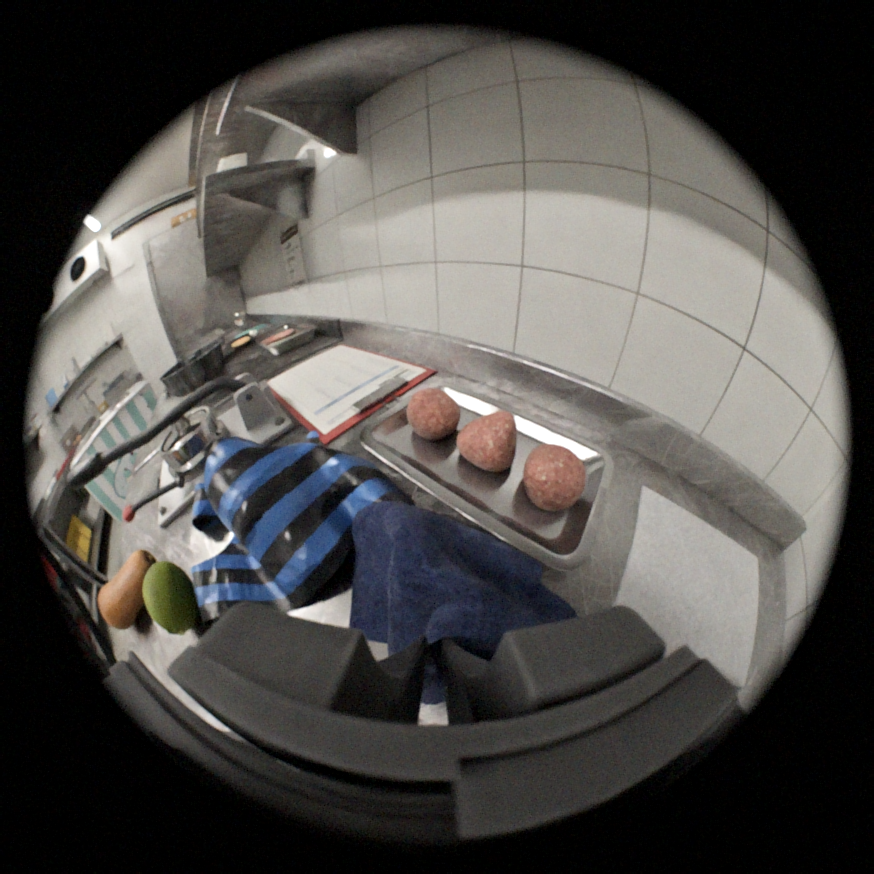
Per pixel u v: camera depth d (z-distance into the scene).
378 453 0.240
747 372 0.107
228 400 0.405
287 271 0.660
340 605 0.147
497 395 0.347
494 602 0.098
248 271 1.036
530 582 0.148
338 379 0.405
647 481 0.213
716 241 0.066
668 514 0.173
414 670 0.051
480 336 0.362
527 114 0.087
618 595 0.131
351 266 0.451
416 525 0.132
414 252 0.336
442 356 0.397
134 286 0.803
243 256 0.982
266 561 0.136
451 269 0.318
